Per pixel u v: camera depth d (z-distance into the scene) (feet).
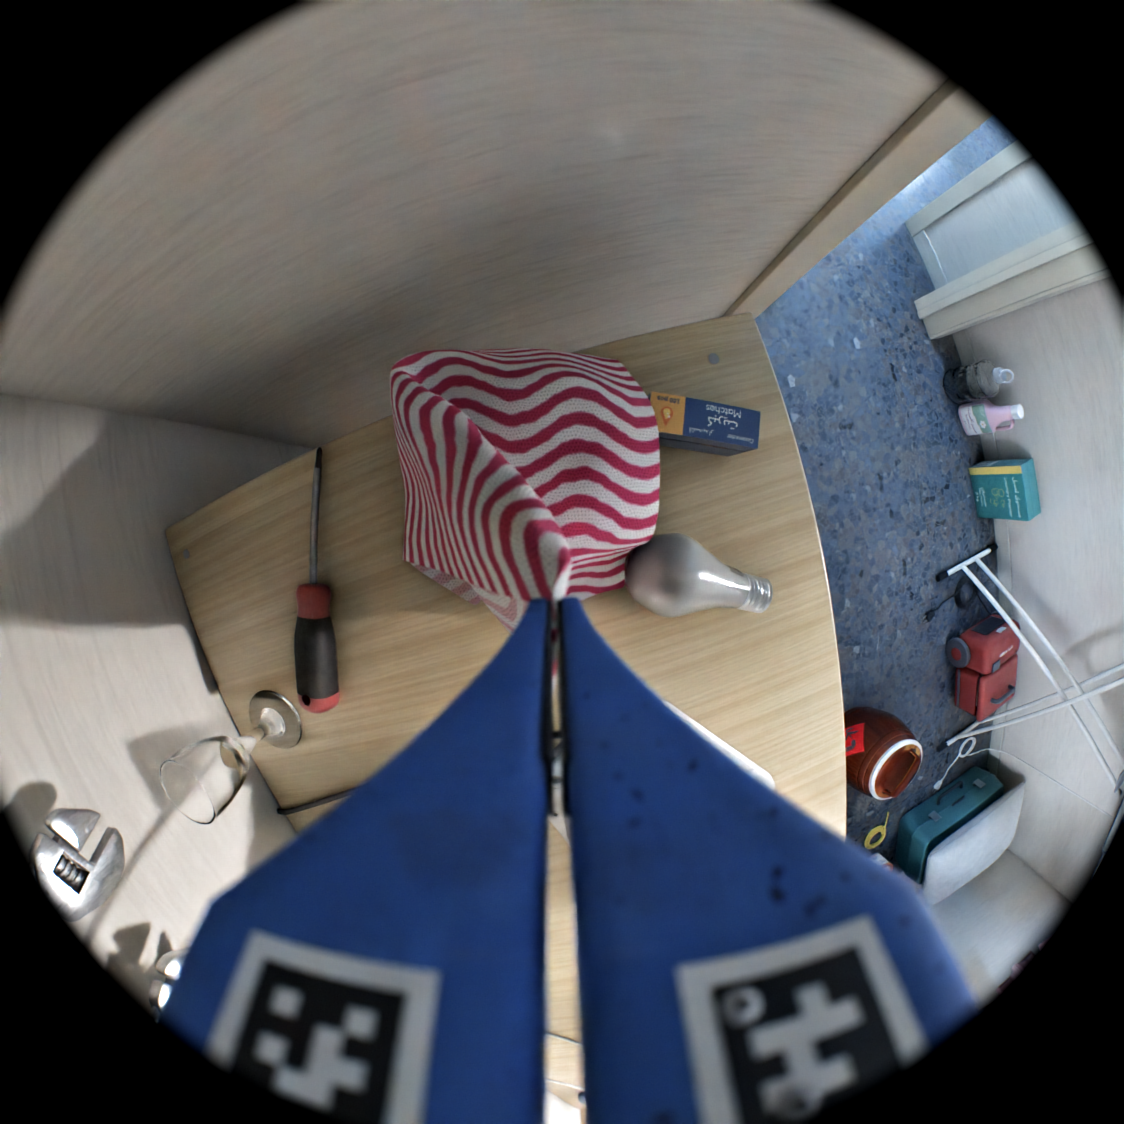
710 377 0.955
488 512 0.458
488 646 1.027
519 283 1.220
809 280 3.526
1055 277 1.701
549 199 0.828
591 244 1.090
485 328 1.483
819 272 3.512
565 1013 1.251
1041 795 3.161
